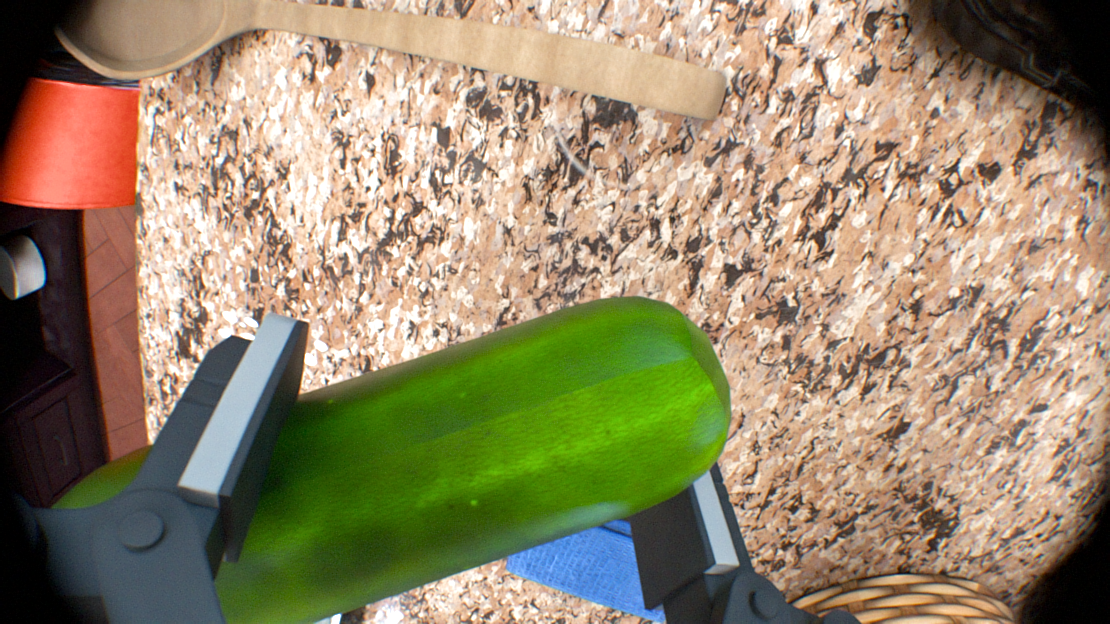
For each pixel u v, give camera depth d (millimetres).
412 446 81
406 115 252
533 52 180
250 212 293
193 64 262
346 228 284
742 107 221
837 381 264
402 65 242
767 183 232
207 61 260
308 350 326
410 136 256
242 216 295
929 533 291
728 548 86
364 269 293
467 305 289
